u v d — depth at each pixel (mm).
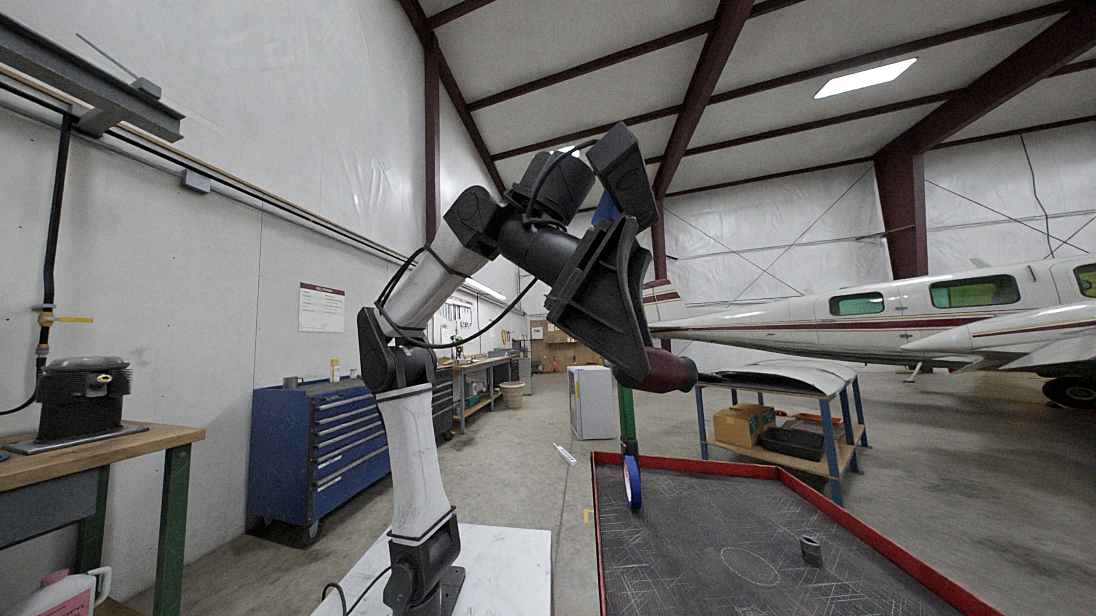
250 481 1631
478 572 427
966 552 1315
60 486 735
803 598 331
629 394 604
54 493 726
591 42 4690
